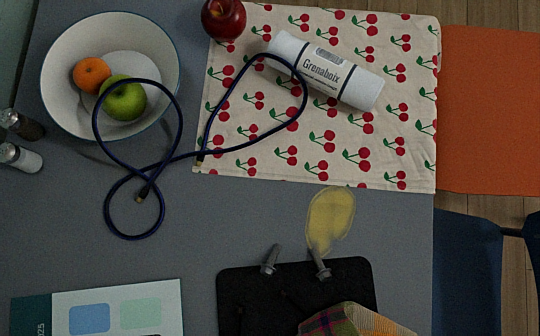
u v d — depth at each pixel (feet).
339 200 2.462
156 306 2.339
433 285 3.270
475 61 3.623
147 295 2.353
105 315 2.335
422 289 2.344
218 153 2.496
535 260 2.900
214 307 2.349
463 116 3.531
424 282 2.351
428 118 2.547
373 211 2.445
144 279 2.391
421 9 5.412
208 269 2.395
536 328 4.543
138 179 2.520
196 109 2.609
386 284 2.354
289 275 2.365
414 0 5.443
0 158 2.282
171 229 2.450
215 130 2.573
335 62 2.421
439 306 3.234
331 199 2.464
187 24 2.739
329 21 2.711
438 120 3.532
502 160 3.437
